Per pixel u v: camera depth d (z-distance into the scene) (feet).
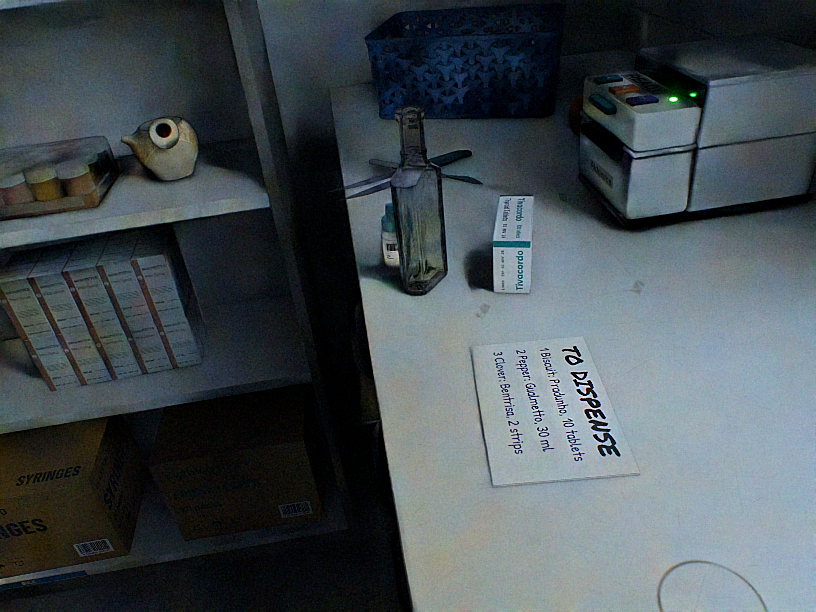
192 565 4.502
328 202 4.030
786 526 1.057
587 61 3.569
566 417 1.309
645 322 1.554
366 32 3.501
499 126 2.815
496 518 1.130
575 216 2.045
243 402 4.300
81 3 3.157
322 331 4.204
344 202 4.046
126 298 3.408
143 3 3.198
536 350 1.497
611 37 3.709
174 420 4.216
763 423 1.250
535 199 2.175
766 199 1.925
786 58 1.787
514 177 2.344
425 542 1.103
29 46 3.228
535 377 1.419
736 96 1.721
